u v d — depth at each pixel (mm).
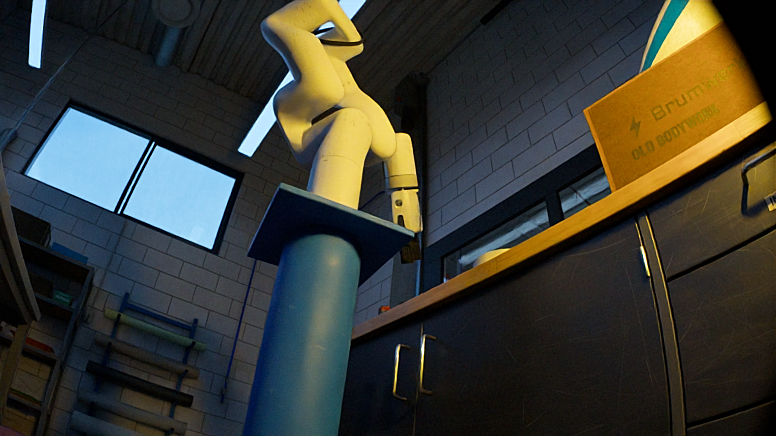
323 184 728
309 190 744
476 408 716
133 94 4587
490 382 712
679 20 542
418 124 4514
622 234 561
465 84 3899
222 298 4326
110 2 4174
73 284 3559
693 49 500
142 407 3521
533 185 2599
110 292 3735
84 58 4371
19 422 2859
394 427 896
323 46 888
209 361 4017
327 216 644
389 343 1037
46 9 2700
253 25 4497
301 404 533
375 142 907
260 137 3981
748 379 310
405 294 3607
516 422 626
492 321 764
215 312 4240
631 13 2093
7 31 3845
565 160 2455
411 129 4516
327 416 545
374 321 1097
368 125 826
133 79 4656
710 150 416
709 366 369
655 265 492
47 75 4027
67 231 3681
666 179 486
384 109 5370
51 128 3941
